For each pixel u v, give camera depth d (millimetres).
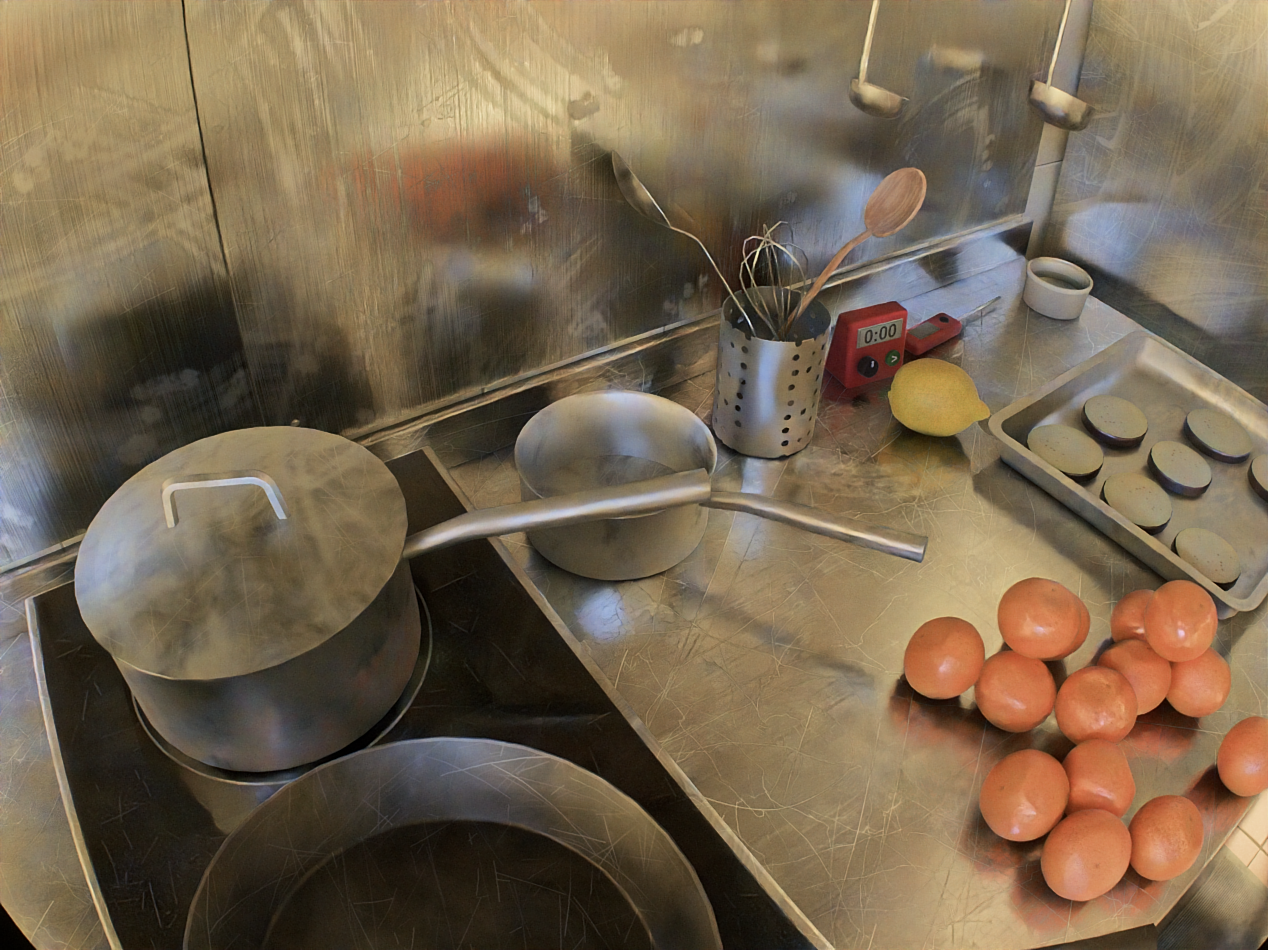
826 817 585
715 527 804
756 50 809
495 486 838
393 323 753
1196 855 497
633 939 429
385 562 499
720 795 599
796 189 936
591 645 699
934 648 634
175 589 461
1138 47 1008
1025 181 1173
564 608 727
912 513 823
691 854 474
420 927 427
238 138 593
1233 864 1339
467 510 692
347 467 556
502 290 799
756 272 970
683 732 639
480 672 568
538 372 880
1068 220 1212
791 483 852
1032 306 1124
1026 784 538
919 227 1090
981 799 565
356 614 469
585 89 735
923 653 638
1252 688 652
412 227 715
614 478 844
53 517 649
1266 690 649
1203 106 960
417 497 693
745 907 449
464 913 436
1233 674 666
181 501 511
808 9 814
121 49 505
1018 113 1085
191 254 618
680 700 661
